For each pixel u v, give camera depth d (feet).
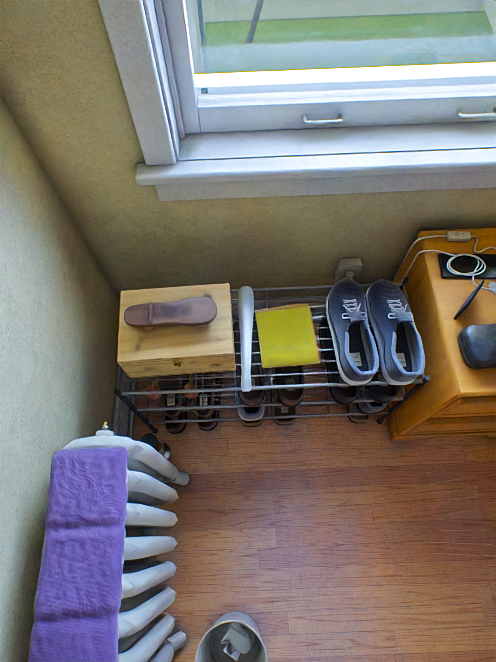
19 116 2.813
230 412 5.058
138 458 3.064
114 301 4.820
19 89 2.646
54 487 2.649
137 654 2.648
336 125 3.264
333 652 4.116
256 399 3.869
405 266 4.277
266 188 3.413
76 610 2.386
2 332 2.580
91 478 2.666
